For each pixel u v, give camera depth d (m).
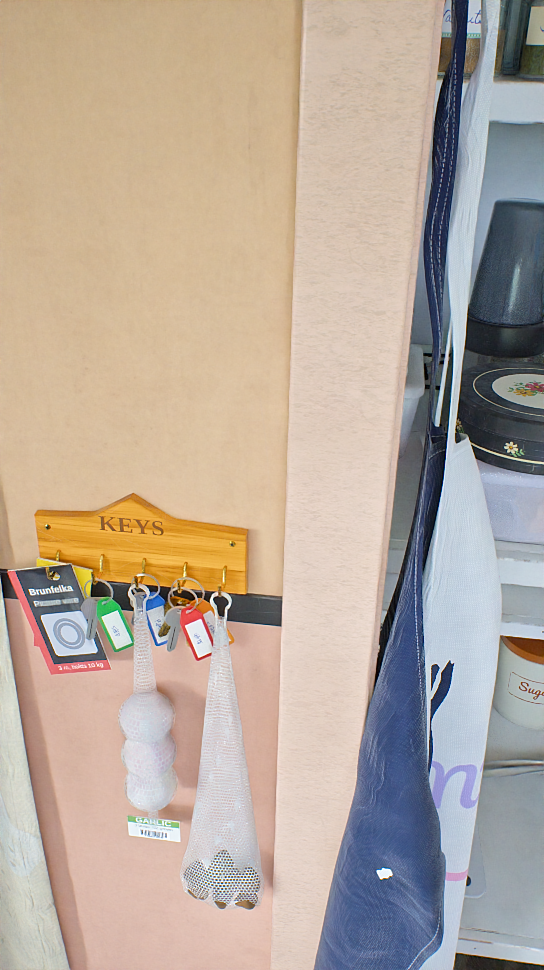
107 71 0.563
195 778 0.872
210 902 0.893
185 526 0.713
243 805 0.820
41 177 0.602
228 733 0.778
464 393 0.858
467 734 0.822
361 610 0.719
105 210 0.607
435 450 0.690
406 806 0.753
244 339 0.639
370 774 0.768
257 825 0.893
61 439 0.702
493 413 0.815
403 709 0.735
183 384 0.663
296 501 0.677
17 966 1.042
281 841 0.871
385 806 0.761
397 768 0.746
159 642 0.763
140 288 0.631
